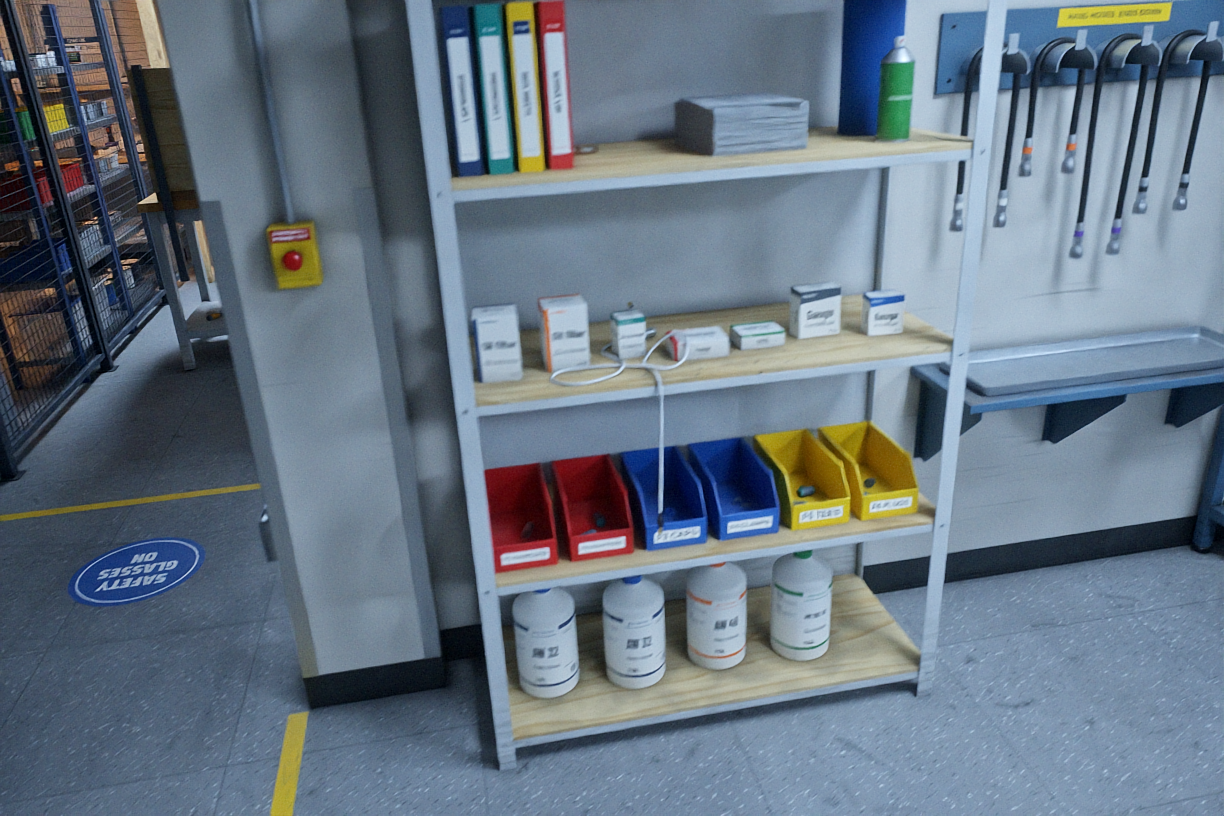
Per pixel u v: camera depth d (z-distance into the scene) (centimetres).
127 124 581.1
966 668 244.7
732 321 223.2
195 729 237.7
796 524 213.8
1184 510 288.9
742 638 235.0
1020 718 226.7
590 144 210.6
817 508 213.0
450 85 167.6
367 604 234.2
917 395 254.8
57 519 347.6
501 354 191.2
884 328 208.2
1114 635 254.2
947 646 253.4
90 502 359.2
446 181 166.0
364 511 224.4
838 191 227.4
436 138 163.0
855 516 218.8
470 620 255.2
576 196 215.9
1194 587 272.8
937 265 241.0
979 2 217.2
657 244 223.9
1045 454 270.6
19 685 257.7
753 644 244.1
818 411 249.9
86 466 390.3
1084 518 282.5
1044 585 277.4
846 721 228.7
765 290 233.7
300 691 249.4
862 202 229.7
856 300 234.1
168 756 229.1
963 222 237.7
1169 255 253.0
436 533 243.1
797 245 230.8
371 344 209.2
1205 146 242.5
